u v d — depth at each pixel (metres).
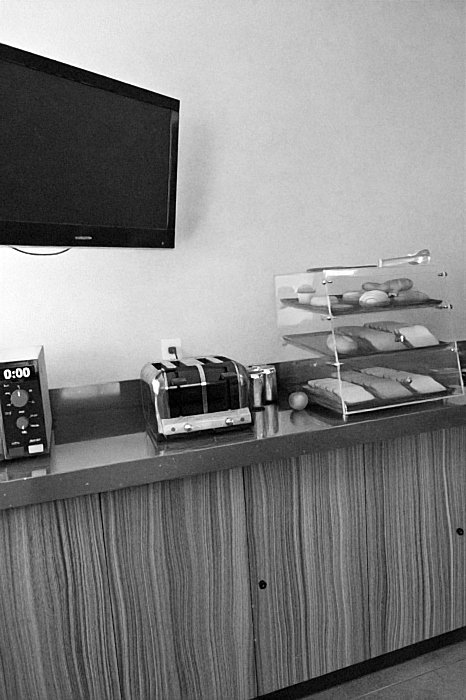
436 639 1.790
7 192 1.284
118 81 1.457
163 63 1.763
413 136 2.114
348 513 1.557
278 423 1.478
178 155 1.810
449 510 1.686
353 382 1.696
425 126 2.129
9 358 1.274
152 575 1.373
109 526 1.322
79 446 1.379
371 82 2.028
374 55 2.021
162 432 1.359
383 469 1.584
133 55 1.728
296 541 1.507
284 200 1.956
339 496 1.541
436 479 1.656
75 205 1.438
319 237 2.019
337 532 1.551
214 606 1.441
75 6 1.655
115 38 1.704
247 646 1.488
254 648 1.503
